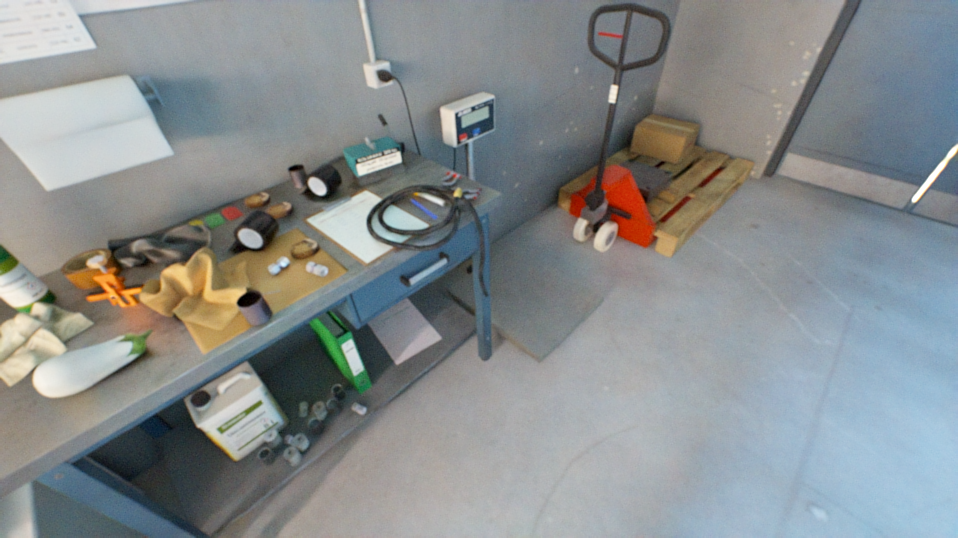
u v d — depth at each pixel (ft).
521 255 7.141
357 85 4.487
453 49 5.177
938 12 6.667
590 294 6.350
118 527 3.630
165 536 3.111
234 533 4.278
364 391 4.778
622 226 7.612
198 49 3.367
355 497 4.506
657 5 8.225
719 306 6.486
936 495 4.324
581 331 6.193
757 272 7.059
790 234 7.843
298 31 3.831
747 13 8.118
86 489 2.503
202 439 4.400
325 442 4.327
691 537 4.111
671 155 9.134
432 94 5.264
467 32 5.211
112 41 2.993
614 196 7.428
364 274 3.208
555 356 5.858
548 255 7.609
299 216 3.836
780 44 7.989
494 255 7.663
